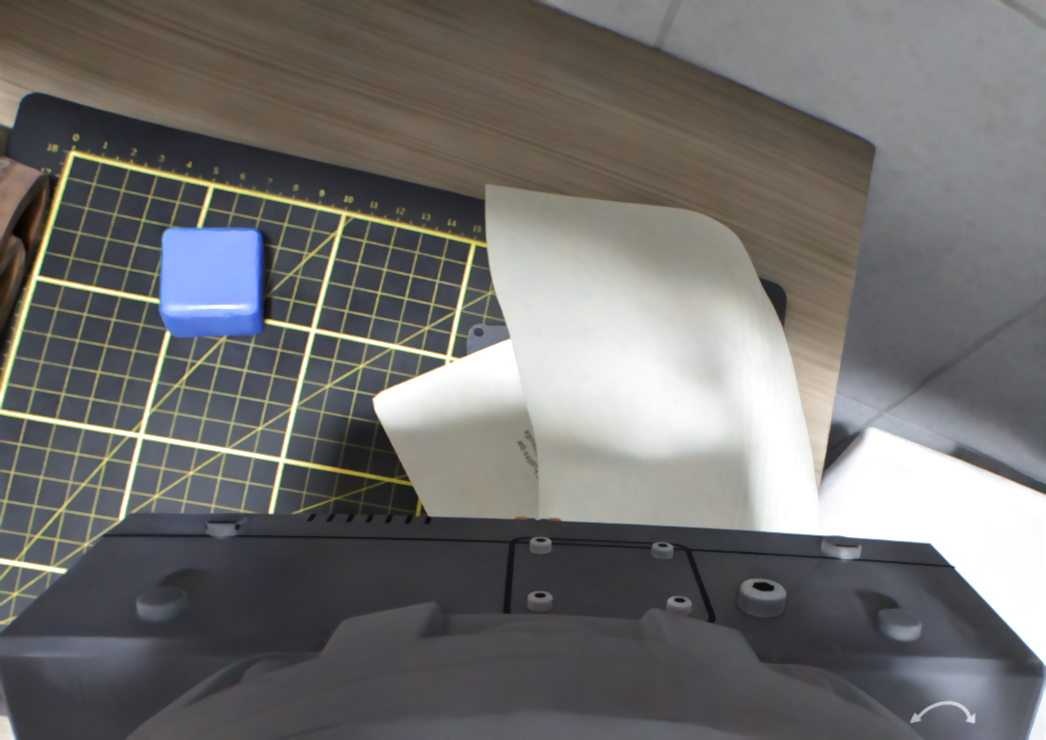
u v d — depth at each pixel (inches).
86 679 3.70
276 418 11.72
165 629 3.80
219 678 2.32
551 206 12.39
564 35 13.77
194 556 4.49
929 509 16.32
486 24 13.29
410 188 12.56
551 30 13.69
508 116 13.32
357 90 12.48
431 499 12.08
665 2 13.44
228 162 11.62
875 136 15.68
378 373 12.26
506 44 13.39
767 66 14.48
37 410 10.57
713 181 14.53
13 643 3.58
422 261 12.57
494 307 12.91
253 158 11.75
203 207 11.47
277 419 11.73
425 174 12.79
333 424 12.00
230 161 11.63
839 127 15.64
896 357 23.20
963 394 24.27
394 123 12.66
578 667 1.98
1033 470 27.69
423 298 12.55
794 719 2.00
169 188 11.31
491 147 13.19
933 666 4.43
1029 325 20.48
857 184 15.57
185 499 11.23
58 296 10.72
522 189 12.47
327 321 12.04
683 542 5.37
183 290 10.62
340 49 12.42
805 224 15.09
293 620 4.01
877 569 5.38
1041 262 18.16
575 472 8.64
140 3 11.40
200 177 11.47
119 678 3.73
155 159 11.25
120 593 4.05
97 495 10.81
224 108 11.75
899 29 13.16
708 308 12.17
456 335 12.69
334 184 12.16
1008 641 4.73
